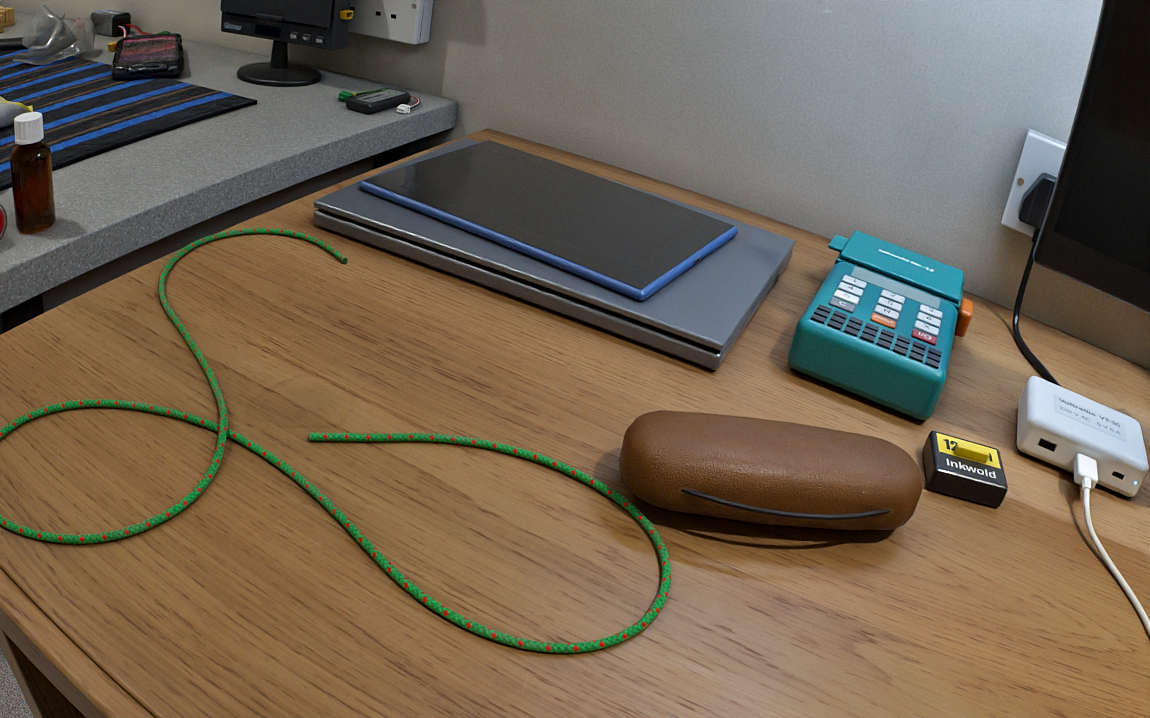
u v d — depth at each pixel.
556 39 0.837
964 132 0.683
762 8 0.728
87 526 0.344
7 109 0.695
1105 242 0.408
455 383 0.490
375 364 0.494
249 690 0.292
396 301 0.561
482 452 0.440
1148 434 0.560
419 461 0.426
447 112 0.908
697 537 0.407
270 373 0.470
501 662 0.327
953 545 0.423
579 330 0.563
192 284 0.542
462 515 0.398
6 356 0.438
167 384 0.445
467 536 0.386
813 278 0.696
